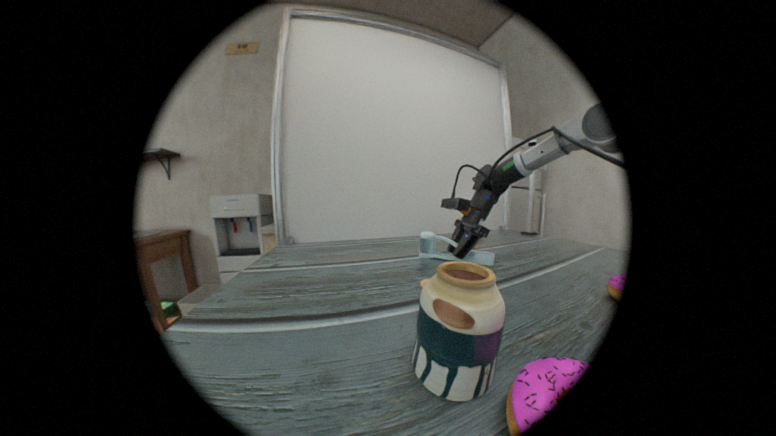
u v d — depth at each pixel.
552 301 0.217
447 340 0.107
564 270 0.318
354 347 0.168
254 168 1.183
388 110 0.674
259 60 1.057
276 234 0.596
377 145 0.682
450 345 0.106
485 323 0.098
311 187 0.637
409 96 0.689
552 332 0.157
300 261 0.439
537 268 0.347
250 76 1.062
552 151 0.245
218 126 1.055
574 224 0.966
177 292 1.088
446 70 0.718
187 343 0.135
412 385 0.123
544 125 1.097
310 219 0.651
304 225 0.647
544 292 0.245
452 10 1.142
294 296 0.266
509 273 0.336
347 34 0.581
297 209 0.633
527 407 0.070
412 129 0.712
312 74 0.575
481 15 1.139
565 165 0.994
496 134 0.840
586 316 0.167
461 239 0.408
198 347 0.135
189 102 0.948
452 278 0.118
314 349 0.162
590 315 0.166
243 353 0.143
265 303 0.239
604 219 0.773
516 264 0.383
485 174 0.366
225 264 0.885
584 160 0.861
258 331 0.178
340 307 0.242
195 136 1.010
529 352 0.139
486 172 0.385
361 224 0.707
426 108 0.717
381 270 0.383
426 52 0.680
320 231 0.667
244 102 1.085
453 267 0.150
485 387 0.106
